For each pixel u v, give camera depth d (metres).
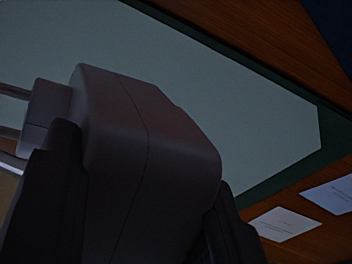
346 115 0.409
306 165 0.492
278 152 0.482
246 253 0.123
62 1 0.365
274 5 0.329
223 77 0.402
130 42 0.390
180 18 0.360
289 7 0.328
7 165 1.511
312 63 0.369
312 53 0.360
